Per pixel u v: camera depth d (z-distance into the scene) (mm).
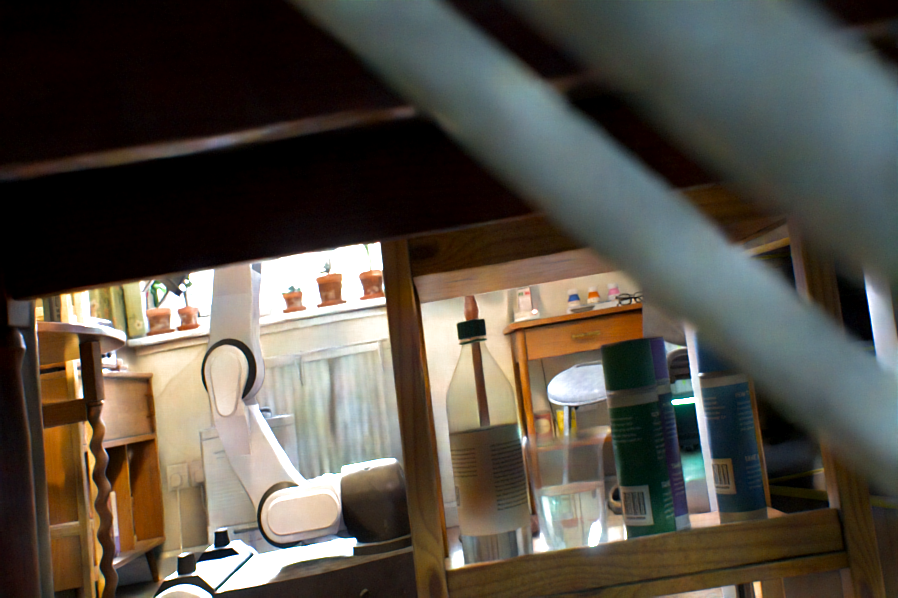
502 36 425
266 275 3938
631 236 209
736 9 119
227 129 423
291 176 781
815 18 124
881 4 424
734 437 1061
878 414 205
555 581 888
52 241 780
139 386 3626
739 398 1064
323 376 3678
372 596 2157
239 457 2312
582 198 209
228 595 2117
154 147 425
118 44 426
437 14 212
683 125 127
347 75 424
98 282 777
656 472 956
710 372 1075
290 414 3471
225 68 425
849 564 882
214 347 2314
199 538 3729
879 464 209
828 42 120
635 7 120
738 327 208
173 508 3738
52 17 428
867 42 760
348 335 3780
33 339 1117
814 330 207
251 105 424
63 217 781
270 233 778
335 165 782
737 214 913
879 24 426
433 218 778
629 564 888
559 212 214
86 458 3184
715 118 123
